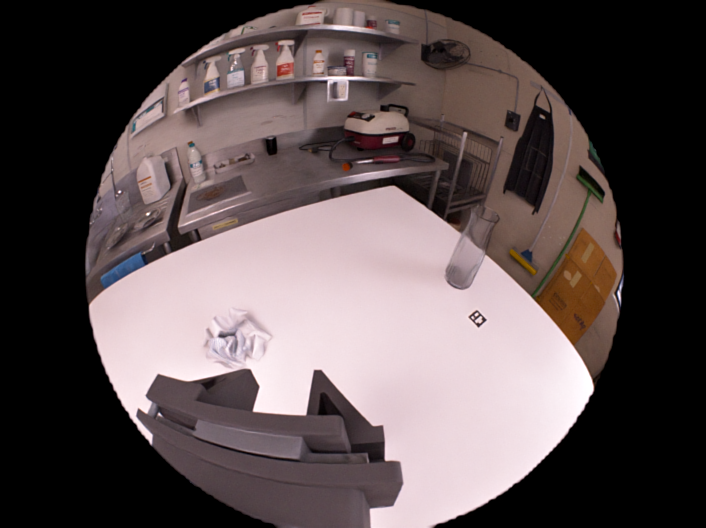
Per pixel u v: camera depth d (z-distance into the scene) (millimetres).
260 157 1213
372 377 402
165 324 437
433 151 1829
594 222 838
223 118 1007
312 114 1274
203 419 56
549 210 1137
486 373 397
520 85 884
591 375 878
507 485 186
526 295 544
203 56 546
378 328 477
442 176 1760
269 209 913
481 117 1368
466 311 509
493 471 238
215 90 745
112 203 790
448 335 465
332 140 1447
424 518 183
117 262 597
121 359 329
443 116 1634
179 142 938
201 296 509
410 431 327
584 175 769
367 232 704
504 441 284
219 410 60
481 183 1664
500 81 1017
